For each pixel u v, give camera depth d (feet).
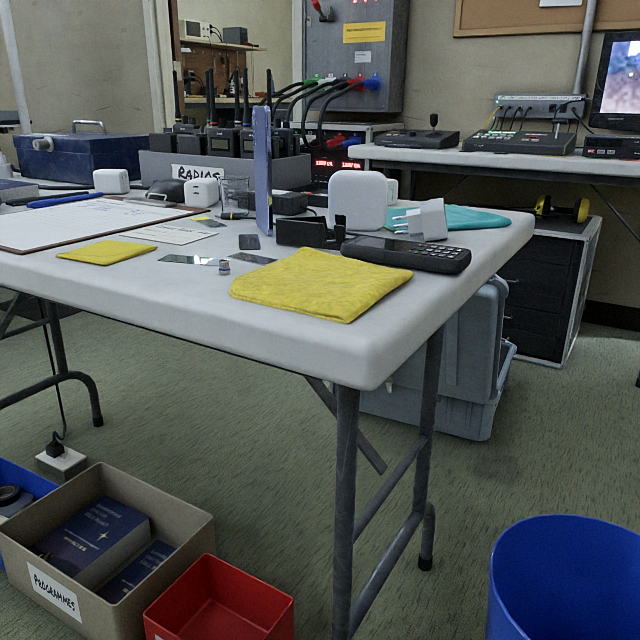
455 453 4.995
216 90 17.094
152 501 3.892
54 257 2.034
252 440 5.155
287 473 4.708
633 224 7.288
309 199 3.014
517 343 6.798
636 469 4.802
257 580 3.190
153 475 4.667
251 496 4.433
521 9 7.142
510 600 2.807
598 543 2.717
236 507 4.313
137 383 6.155
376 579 2.823
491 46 7.489
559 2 6.894
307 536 4.035
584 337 7.456
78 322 7.788
